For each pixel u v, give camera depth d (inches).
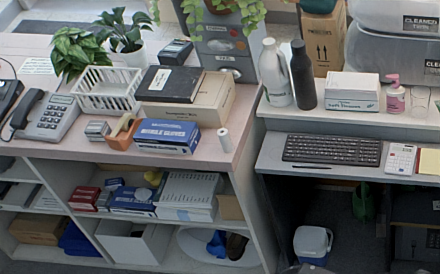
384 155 76.51
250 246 99.96
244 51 73.86
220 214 84.68
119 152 69.84
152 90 69.89
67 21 143.02
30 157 73.54
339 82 73.35
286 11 141.82
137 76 73.18
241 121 74.00
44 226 95.75
